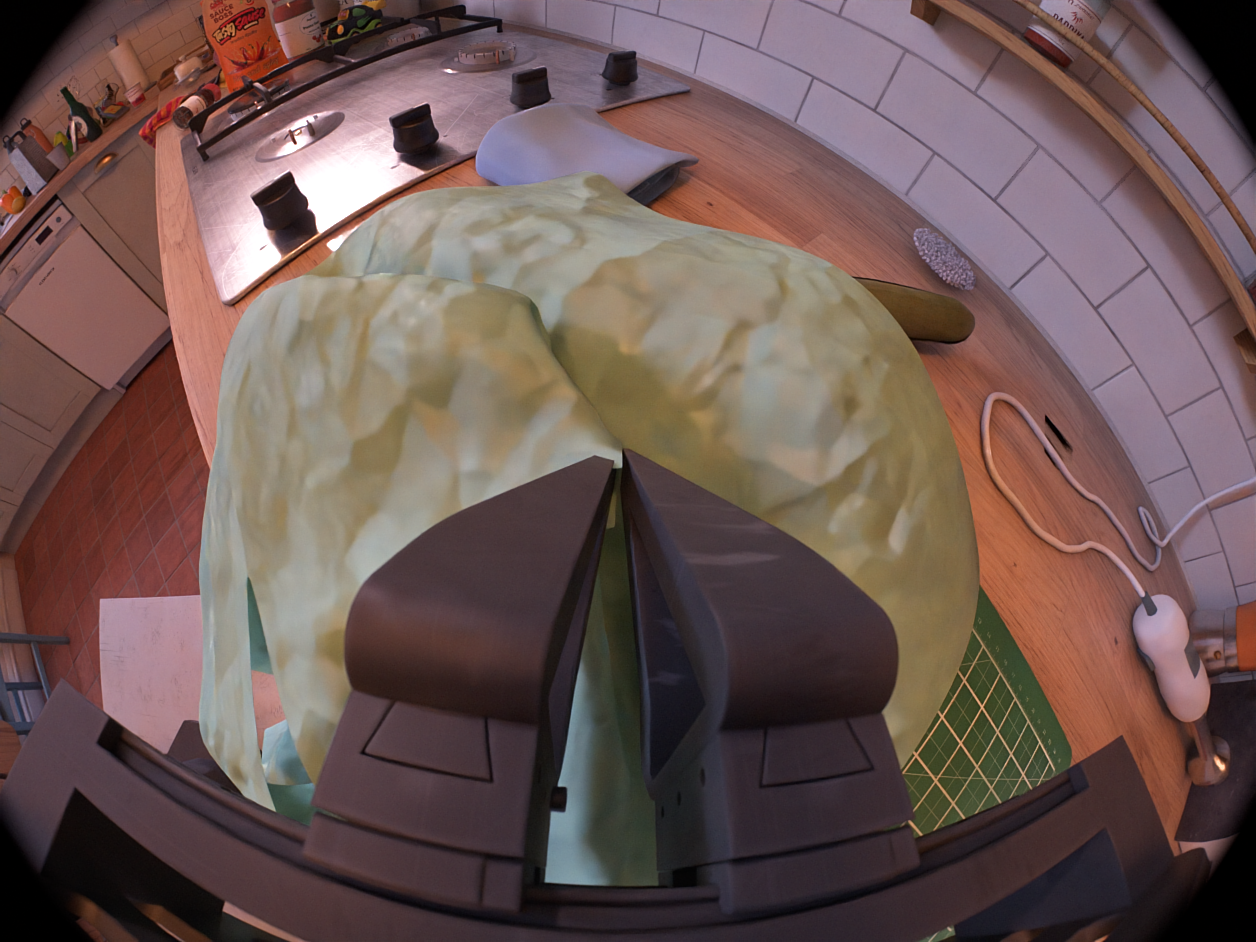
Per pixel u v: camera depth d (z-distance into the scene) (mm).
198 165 255
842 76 269
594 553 83
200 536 930
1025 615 182
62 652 638
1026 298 285
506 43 343
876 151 308
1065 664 172
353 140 262
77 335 683
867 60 239
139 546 869
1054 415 247
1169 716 157
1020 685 163
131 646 255
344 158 251
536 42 379
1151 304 171
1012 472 217
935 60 195
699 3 286
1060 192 193
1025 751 149
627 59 304
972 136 224
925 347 242
